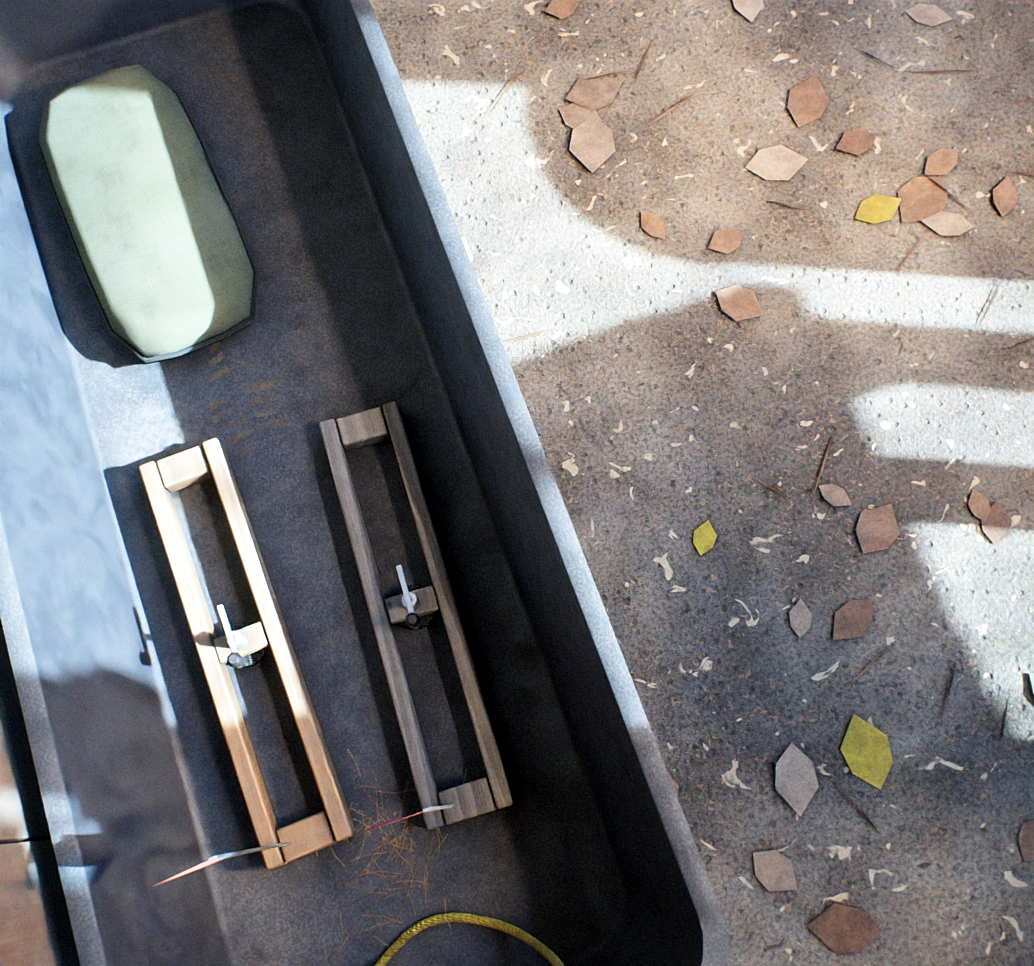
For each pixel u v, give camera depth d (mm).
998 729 1005
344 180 1159
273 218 1147
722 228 1149
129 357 1104
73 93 1133
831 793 990
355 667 1016
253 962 947
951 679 1015
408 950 948
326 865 968
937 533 1056
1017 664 1021
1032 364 1104
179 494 1064
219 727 1002
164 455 1075
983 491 1068
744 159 1172
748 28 1218
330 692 1010
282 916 957
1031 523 1058
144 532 1054
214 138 1174
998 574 1045
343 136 1174
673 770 997
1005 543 1053
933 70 1201
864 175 1165
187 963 876
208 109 1184
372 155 1101
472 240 1147
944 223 1145
